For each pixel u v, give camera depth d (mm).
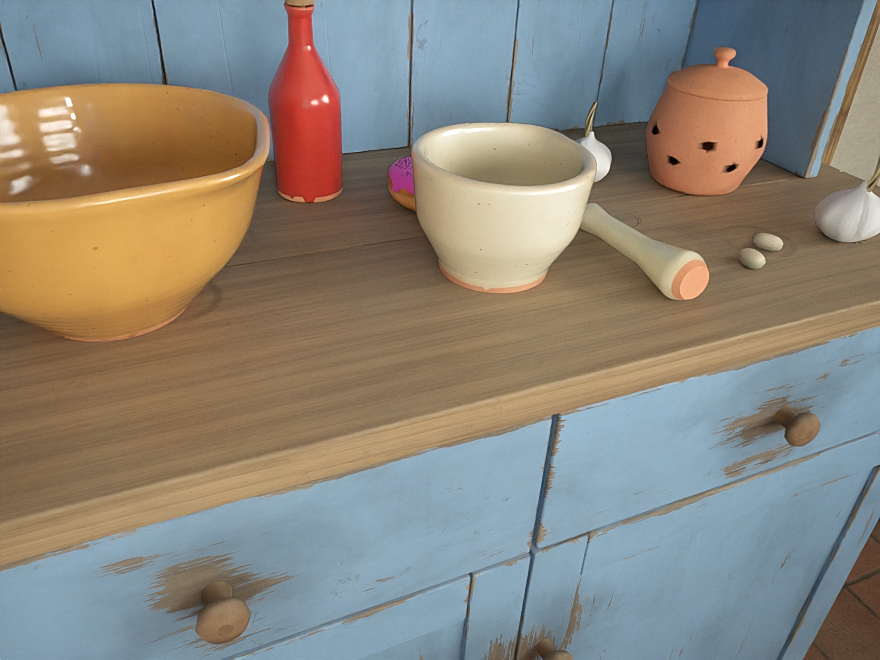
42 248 387
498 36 822
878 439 754
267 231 646
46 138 549
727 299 580
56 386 451
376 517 493
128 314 452
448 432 458
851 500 820
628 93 937
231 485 407
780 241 650
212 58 711
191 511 405
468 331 524
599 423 541
